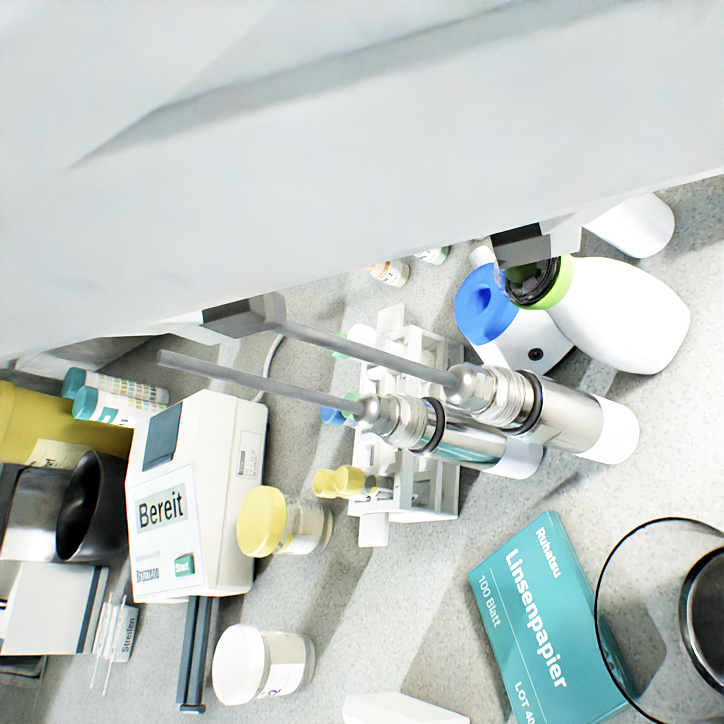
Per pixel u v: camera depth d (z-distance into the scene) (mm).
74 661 1003
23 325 74
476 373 386
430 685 536
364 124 51
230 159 52
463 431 470
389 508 533
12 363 1277
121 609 907
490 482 553
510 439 501
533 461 518
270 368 849
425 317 669
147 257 65
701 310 467
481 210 71
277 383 398
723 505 419
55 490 1498
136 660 875
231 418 770
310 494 717
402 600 583
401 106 50
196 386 981
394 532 613
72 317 75
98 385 969
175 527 745
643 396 479
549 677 454
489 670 503
